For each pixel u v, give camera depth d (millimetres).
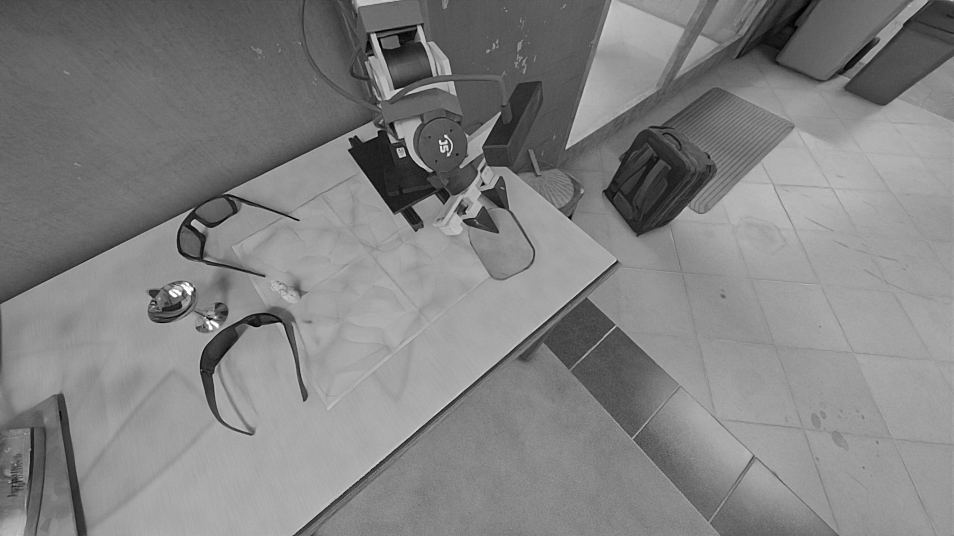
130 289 496
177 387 420
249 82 510
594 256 504
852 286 1313
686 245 1434
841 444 1034
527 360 1199
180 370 431
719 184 1600
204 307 475
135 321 469
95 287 500
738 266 1374
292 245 529
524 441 1066
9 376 433
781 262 1378
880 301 1277
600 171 1676
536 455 1045
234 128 543
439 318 459
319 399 408
